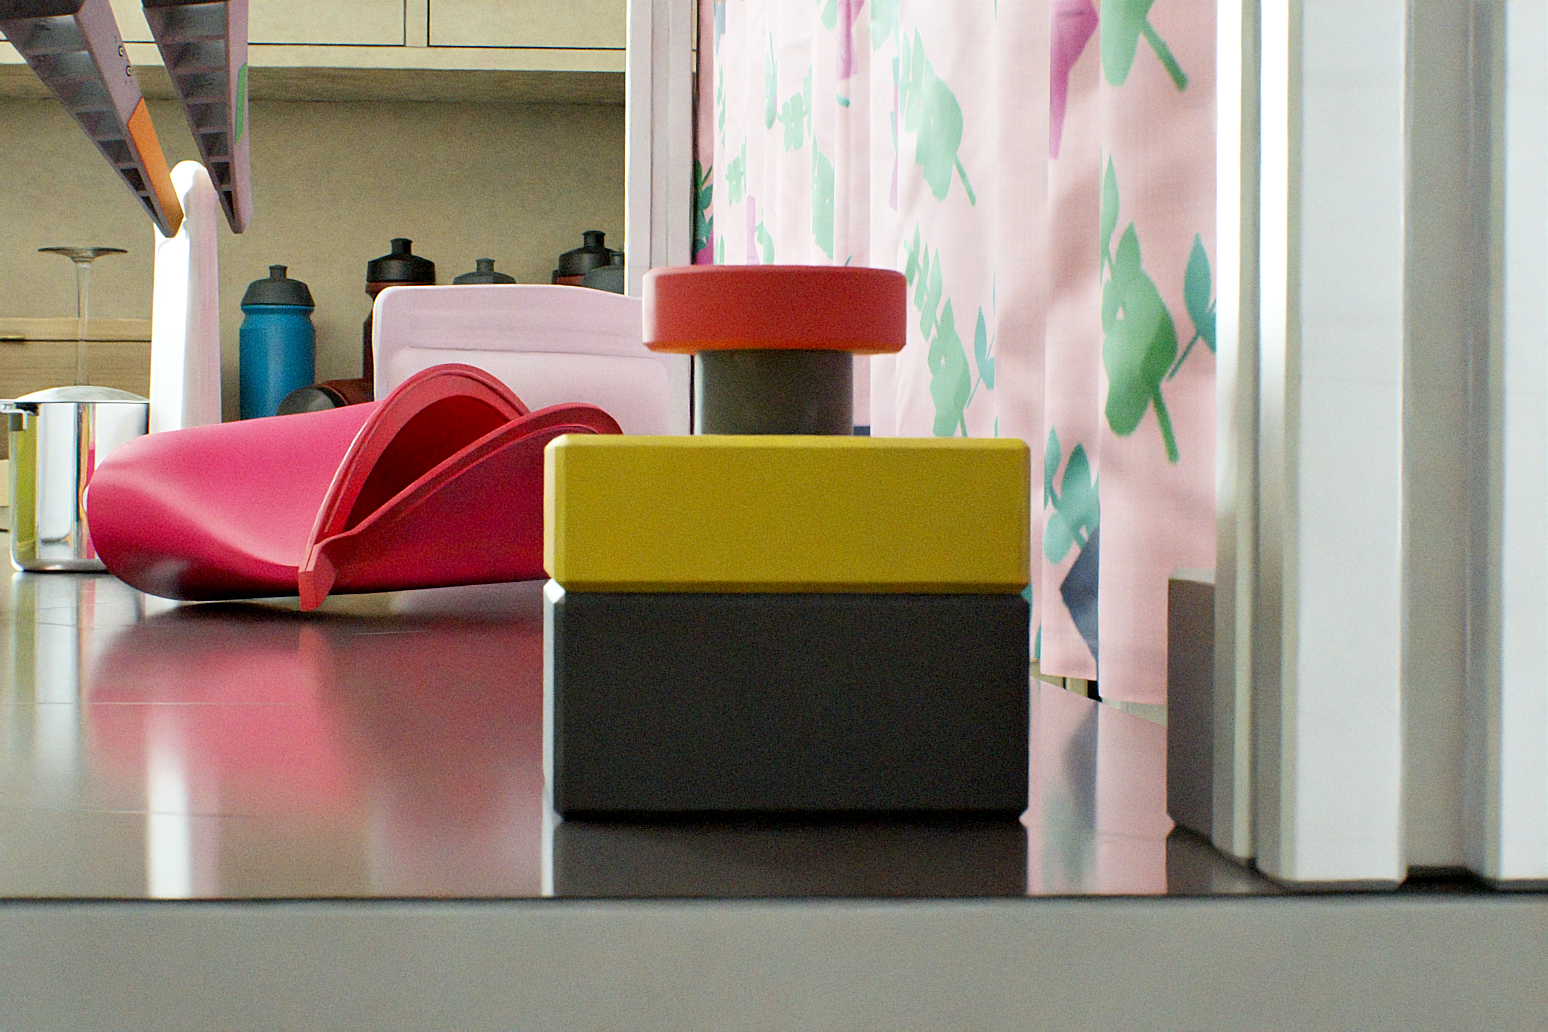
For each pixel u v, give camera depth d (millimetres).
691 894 396
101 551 1204
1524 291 403
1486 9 405
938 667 484
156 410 1602
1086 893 400
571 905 395
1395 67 401
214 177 1448
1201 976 400
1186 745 466
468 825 472
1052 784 541
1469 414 412
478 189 3423
